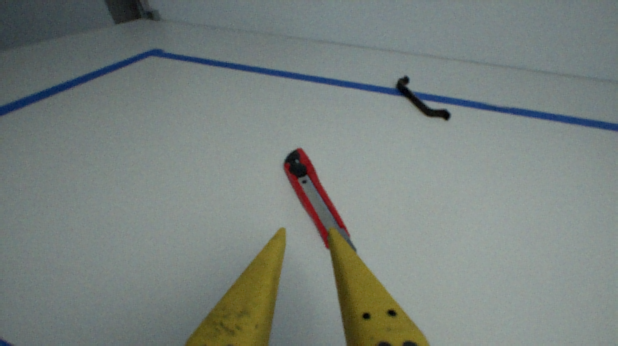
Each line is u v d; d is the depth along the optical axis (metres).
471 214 0.253
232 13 0.729
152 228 0.222
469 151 0.336
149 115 0.365
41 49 0.547
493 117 0.413
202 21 0.773
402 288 0.193
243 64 0.540
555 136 0.377
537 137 0.373
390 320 0.066
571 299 0.193
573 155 0.342
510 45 0.587
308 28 0.695
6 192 0.245
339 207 0.251
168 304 0.177
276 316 0.174
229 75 0.491
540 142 0.362
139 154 0.298
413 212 0.251
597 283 0.204
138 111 0.372
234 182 0.271
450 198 0.269
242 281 0.085
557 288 0.200
